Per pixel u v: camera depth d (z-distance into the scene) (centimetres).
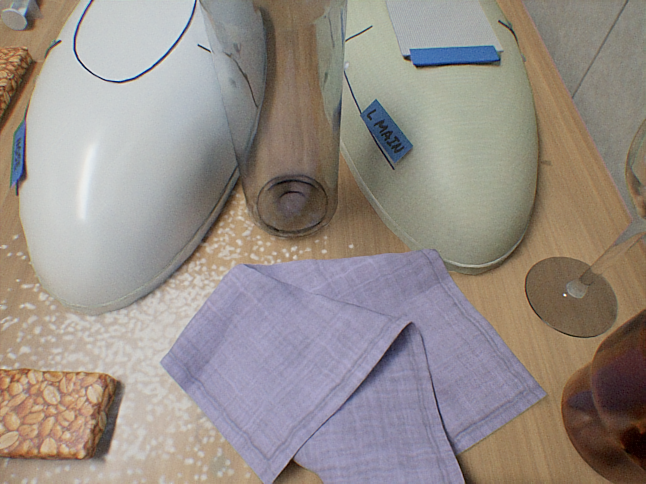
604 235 32.1
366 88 32.1
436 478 21.5
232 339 26.4
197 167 29.6
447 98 29.3
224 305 26.8
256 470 22.6
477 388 25.8
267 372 25.2
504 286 29.7
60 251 25.9
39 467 23.4
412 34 32.0
